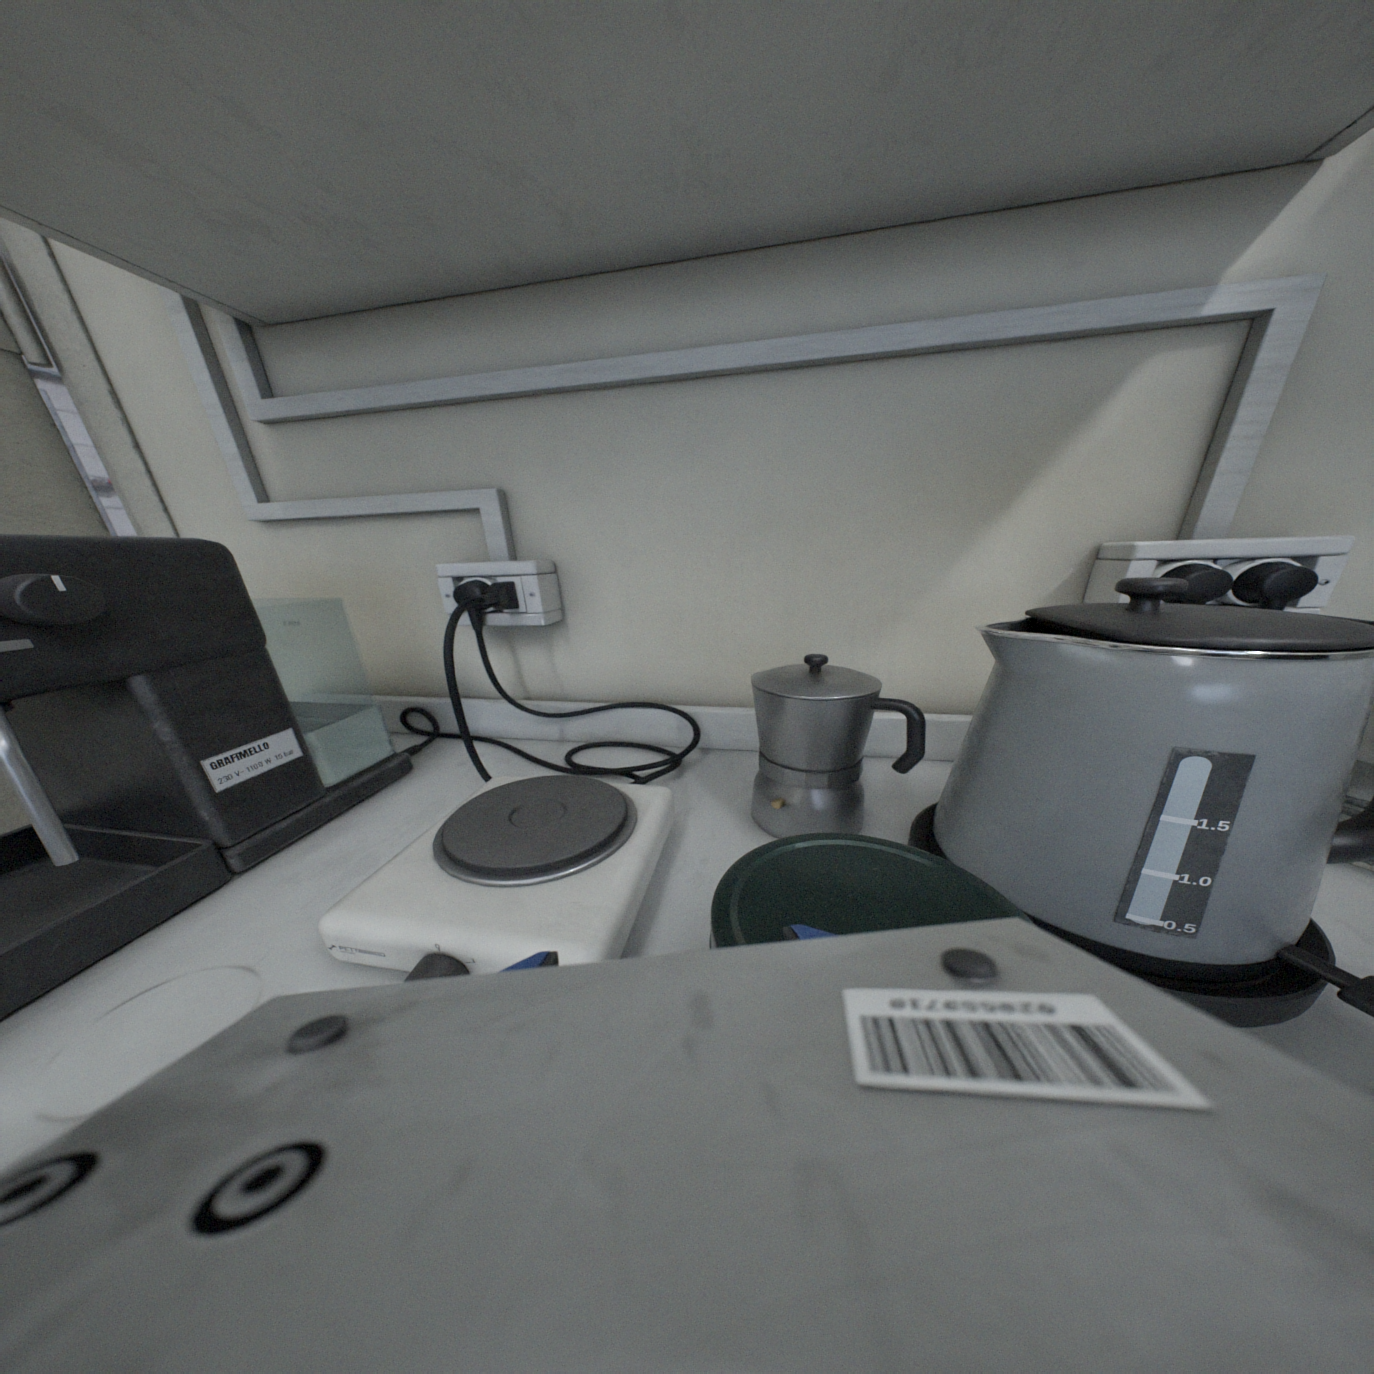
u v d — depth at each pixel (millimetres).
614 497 453
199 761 297
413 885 253
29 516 501
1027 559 407
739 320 380
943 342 349
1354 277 308
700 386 403
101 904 255
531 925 223
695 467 429
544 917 228
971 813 263
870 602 446
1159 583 210
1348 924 257
